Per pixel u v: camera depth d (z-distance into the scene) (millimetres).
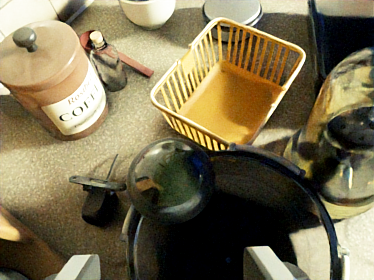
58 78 359
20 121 490
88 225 401
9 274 332
